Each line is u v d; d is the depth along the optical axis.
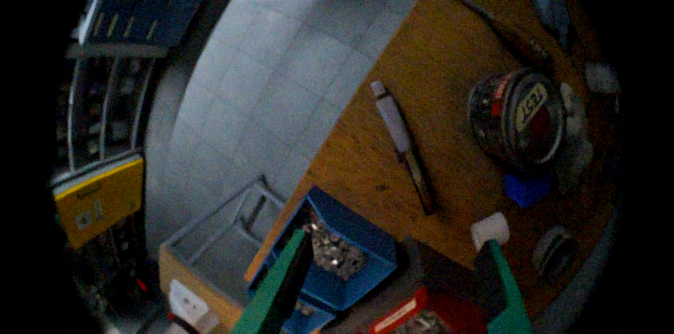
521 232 0.237
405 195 0.252
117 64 0.937
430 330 0.186
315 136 1.162
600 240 0.138
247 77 1.142
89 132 0.725
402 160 0.229
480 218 0.244
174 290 0.495
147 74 1.085
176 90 1.234
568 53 0.155
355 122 0.242
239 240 1.420
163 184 1.453
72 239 0.525
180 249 1.617
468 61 0.205
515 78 0.129
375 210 0.262
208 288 0.502
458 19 0.194
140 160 1.338
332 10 0.992
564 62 0.165
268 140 1.207
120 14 0.449
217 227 1.431
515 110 0.134
